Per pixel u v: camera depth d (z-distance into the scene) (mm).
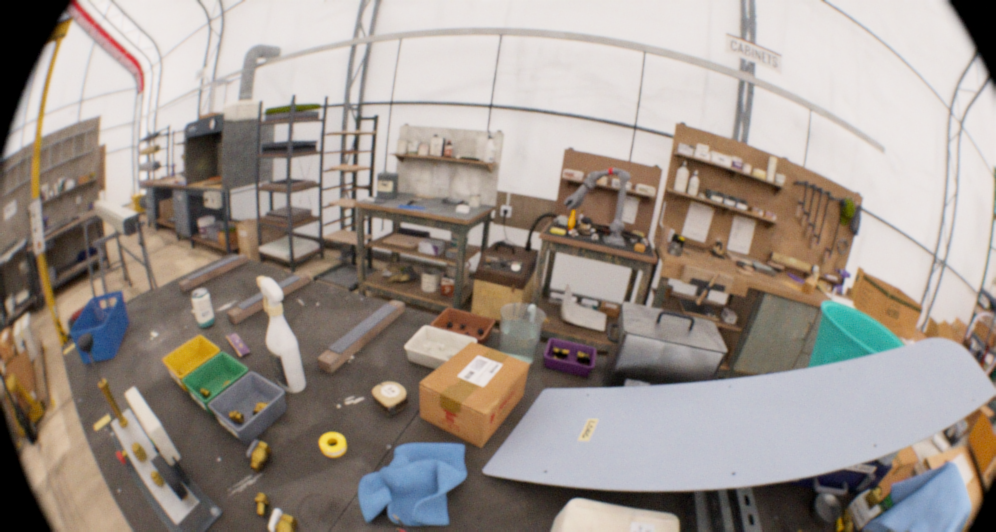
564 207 2893
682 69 2511
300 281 1161
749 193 2410
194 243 3491
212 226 3450
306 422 628
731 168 2274
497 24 2770
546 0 2569
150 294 875
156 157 5003
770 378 584
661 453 520
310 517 430
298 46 3288
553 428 691
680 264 2180
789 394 510
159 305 836
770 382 572
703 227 2626
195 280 1013
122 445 326
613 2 2425
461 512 515
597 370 964
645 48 2270
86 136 1599
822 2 1534
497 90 3027
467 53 2949
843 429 352
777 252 2486
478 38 2867
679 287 3228
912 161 1772
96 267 2354
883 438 270
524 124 3087
